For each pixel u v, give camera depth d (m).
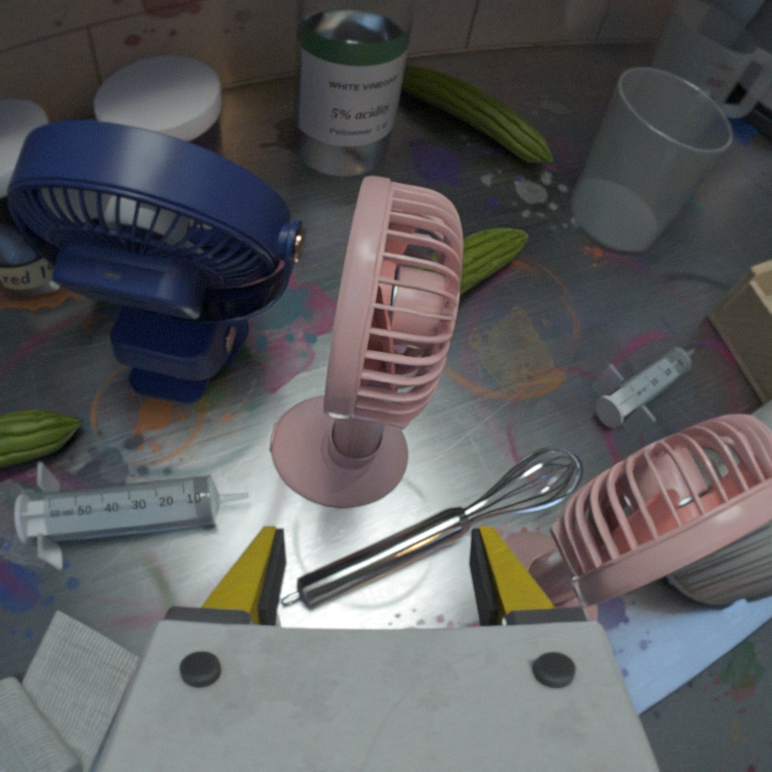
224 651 0.085
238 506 0.391
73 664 0.327
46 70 0.469
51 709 0.312
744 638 0.388
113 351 0.392
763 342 0.465
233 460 0.405
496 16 0.628
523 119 0.556
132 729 0.071
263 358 0.442
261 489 0.398
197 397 0.417
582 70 0.676
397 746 0.071
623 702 0.076
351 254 0.215
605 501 0.280
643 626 0.386
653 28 0.726
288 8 0.527
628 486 0.239
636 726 0.072
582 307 0.503
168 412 0.413
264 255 0.305
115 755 0.066
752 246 0.576
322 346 0.453
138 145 0.247
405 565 0.388
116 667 0.331
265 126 0.555
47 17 0.426
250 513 0.390
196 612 0.110
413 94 0.593
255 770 0.067
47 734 0.293
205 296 0.392
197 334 0.388
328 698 0.078
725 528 0.185
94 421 0.403
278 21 0.535
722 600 0.370
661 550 0.193
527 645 0.087
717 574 0.346
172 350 0.380
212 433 0.412
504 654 0.086
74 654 0.329
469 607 0.380
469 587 0.386
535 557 0.368
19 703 0.300
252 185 0.281
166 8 0.476
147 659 0.083
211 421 0.415
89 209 0.315
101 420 0.404
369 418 0.250
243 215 0.279
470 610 0.379
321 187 0.526
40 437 0.363
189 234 0.270
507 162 0.574
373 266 0.214
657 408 0.467
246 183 0.277
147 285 0.294
